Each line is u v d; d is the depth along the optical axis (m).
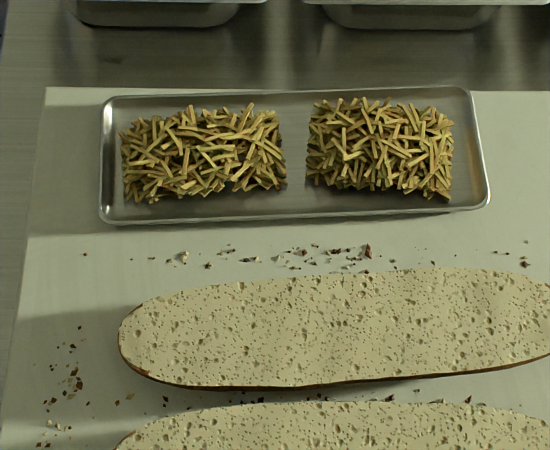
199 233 0.538
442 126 0.552
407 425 0.465
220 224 0.541
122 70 0.613
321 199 0.547
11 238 0.556
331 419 0.465
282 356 0.479
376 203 0.547
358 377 0.475
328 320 0.489
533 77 0.618
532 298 0.498
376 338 0.485
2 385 0.515
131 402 0.492
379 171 0.537
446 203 0.547
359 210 0.535
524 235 0.543
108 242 0.534
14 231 0.558
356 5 0.592
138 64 0.615
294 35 0.629
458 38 0.632
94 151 0.561
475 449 0.460
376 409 0.468
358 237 0.540
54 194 0.548
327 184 0.552
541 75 0.619
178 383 0.472
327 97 0.575
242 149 0.537
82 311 0.515
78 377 0.497
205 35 0.628
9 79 0.607
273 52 0.623
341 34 0.631
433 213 0.548
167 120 0.555
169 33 0.627
